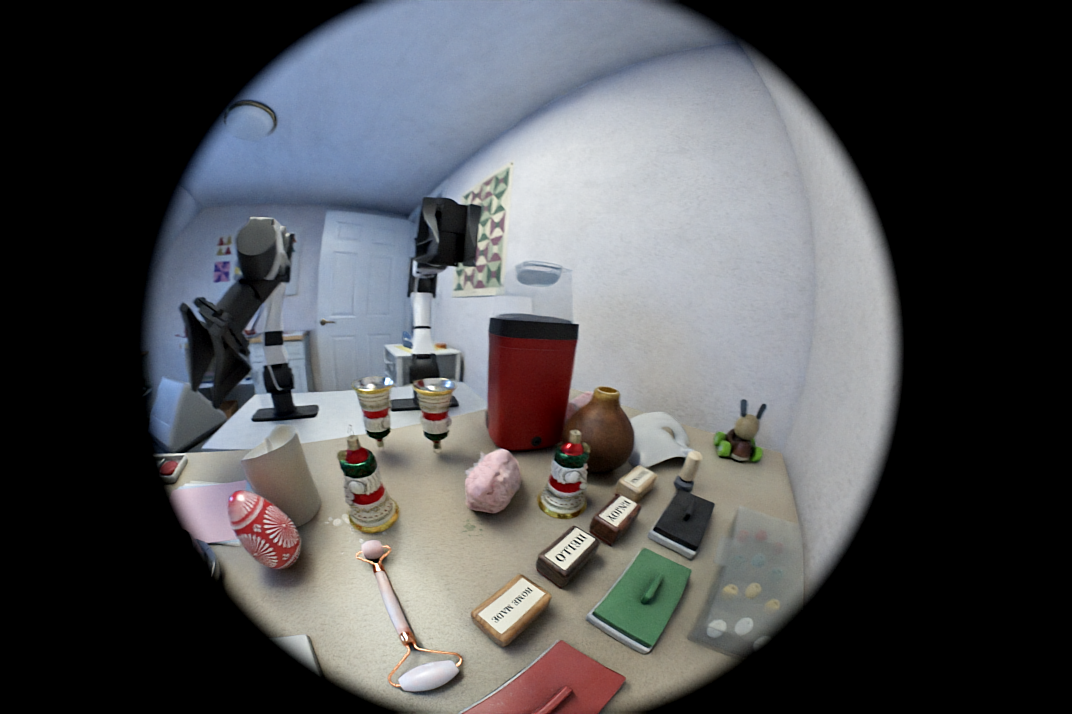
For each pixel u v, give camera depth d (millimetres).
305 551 115
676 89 353
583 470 232
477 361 1223
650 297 570
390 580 125
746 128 262
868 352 81
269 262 178
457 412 638
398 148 1031
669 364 543
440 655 70
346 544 145
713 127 330
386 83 507
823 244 186
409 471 283
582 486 233
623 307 633
